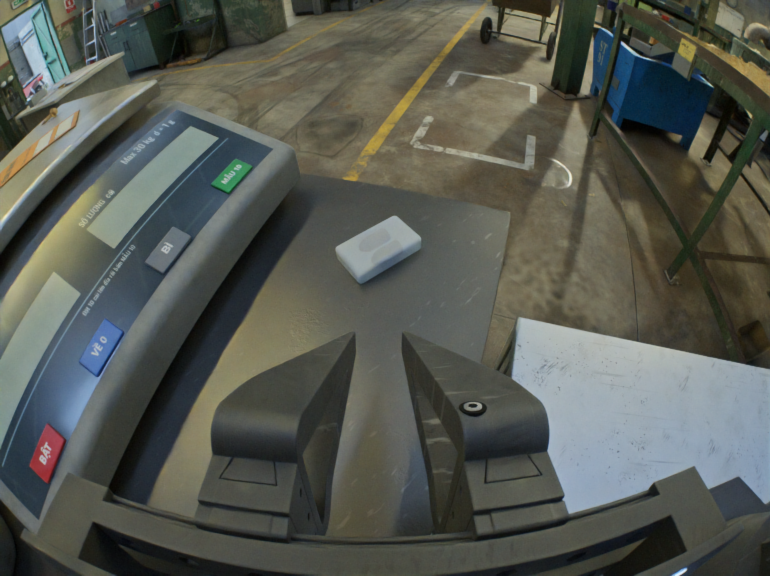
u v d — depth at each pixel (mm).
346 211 268
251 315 217
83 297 157
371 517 147
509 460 67
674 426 236
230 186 220
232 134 245
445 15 3851
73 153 175
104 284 165
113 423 143
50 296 148
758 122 596
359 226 258
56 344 140
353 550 51
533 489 60
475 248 241
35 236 158
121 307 164
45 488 102
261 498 58
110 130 200
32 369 127
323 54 2878
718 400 240
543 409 70
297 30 3669
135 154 210
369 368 194
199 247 197
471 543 52
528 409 71
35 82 3840
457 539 56
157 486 151
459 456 70
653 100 1694
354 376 191
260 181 234
